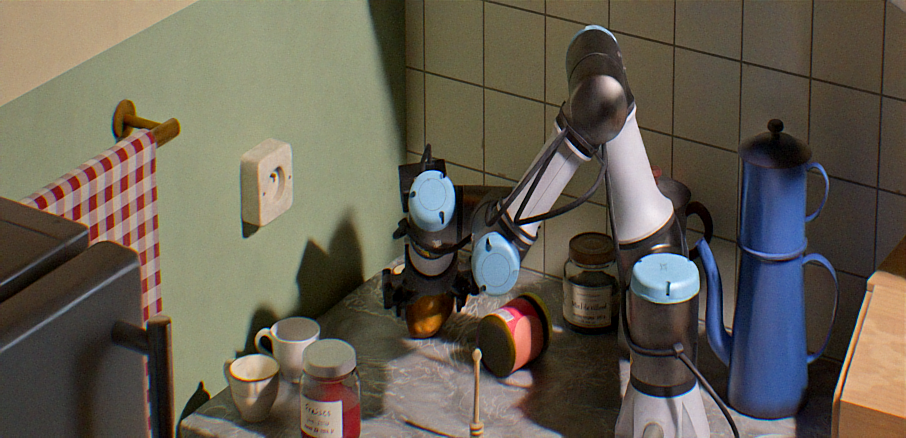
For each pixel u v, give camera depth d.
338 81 3.503
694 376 3.134
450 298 3.439
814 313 3.394
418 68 3.653
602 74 3.050
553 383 3.330
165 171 3.160
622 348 3.393
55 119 2.947
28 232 2.162
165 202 3.168
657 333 3.091
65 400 2.076
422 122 3.671
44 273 2.129
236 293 3.339
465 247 3.680
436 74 3.639
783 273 3.215
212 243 3.274
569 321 3.457
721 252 3.451
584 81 3.049
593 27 3.190
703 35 3.391
